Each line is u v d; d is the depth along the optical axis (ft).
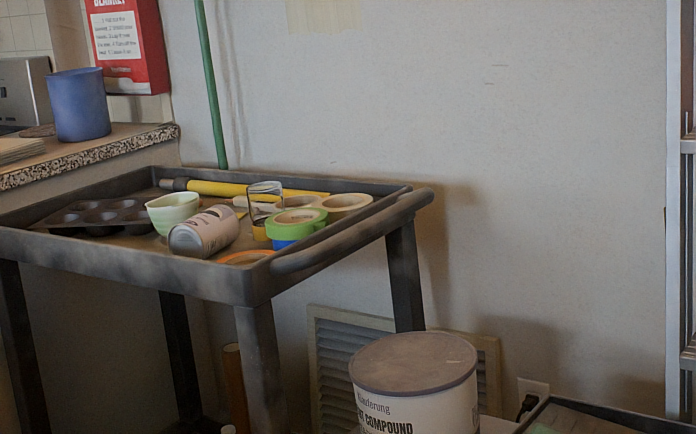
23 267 6.164
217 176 6.428
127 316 6.890
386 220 4.667
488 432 4.640
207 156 7.098
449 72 5.566
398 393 4.240
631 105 4.907
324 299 6.664
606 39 4.910
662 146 4.853
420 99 5.743
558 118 5.188
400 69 5.785
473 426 4.450
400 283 5.443
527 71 5.241
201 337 7.517
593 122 5.063
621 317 5.227
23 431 5.990
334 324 6.593
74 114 6.801
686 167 4.197
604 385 5.395
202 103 6.996
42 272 6.285
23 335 5.860
